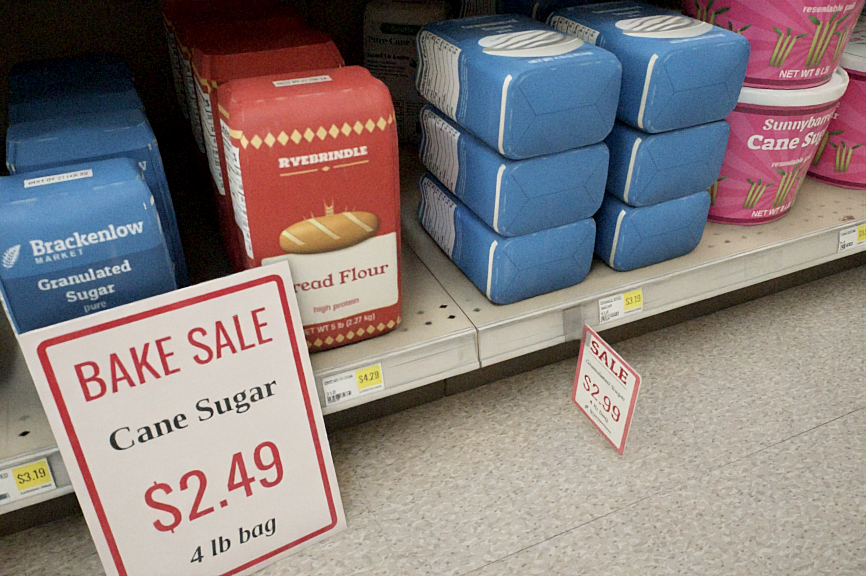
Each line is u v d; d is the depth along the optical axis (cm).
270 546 63.6
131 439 55.2
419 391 79.6
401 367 66.7
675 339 91.8
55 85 70.7
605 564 64.8
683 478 73.1
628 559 65.2
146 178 61.0
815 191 93.8
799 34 72.6
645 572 64.2
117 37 93.3
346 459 74.5
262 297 57.8
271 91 54.3
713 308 95.8
